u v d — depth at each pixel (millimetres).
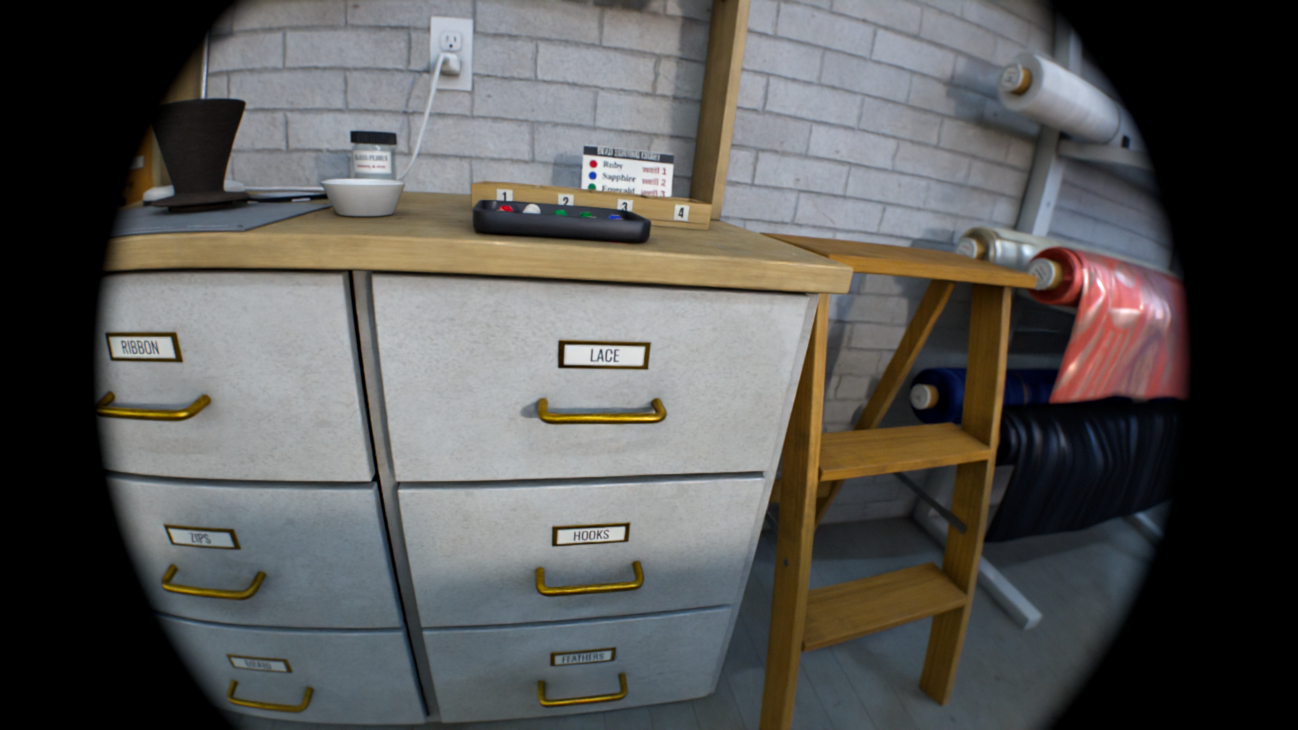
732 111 739
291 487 468
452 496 504
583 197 600
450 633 585
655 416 470
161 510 442
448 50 736
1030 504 902
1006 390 1028
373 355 447
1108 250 1187
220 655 536
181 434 417
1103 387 801
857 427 1055
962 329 1180
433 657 598
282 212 454
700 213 631
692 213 630
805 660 939
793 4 810
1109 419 927
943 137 966
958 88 927
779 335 504
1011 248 881
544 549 557
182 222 377
